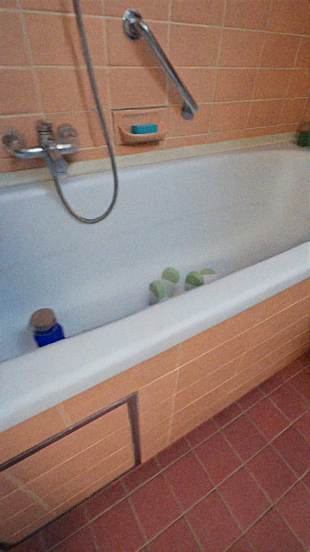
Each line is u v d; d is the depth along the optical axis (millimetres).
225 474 710
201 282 920
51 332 634
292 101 1176
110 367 346
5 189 753
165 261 1130
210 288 451
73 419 401
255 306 515
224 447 760
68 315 933
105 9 675
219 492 681
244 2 839
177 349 447
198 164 1005
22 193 746
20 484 431
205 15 802
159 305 420
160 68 822
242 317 512
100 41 707
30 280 870
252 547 603
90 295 992
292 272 494
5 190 747
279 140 1260
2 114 686
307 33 1021
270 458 741
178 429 716
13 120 705
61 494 543
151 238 1053
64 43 671
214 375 618
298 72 1103
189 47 830
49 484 485
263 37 938
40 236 822
